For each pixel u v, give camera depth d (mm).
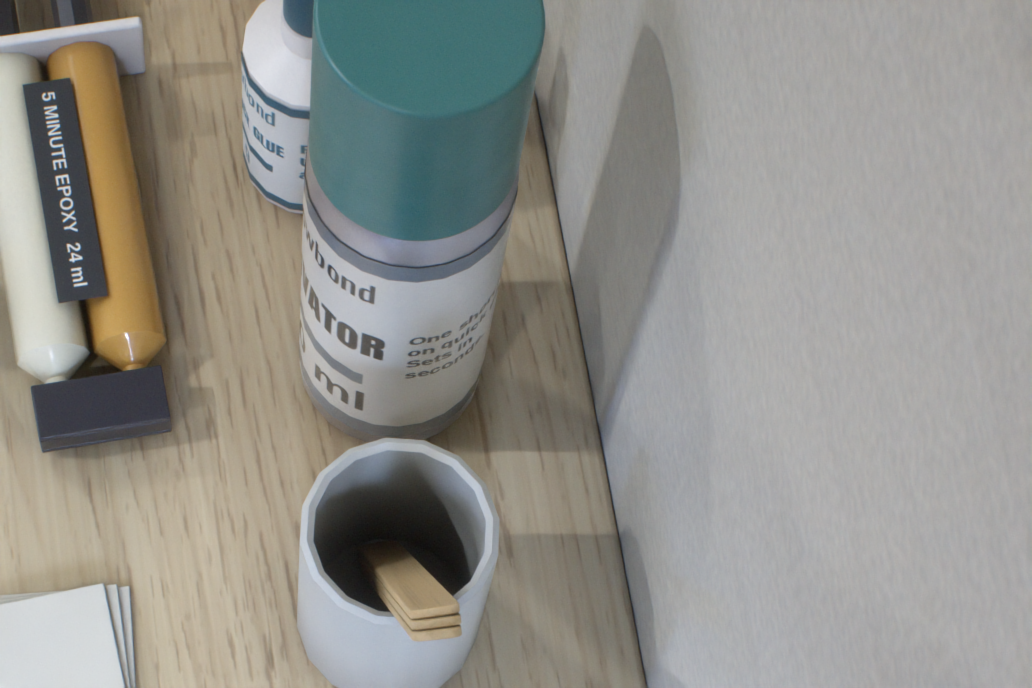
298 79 558
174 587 577
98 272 582
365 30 447
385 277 503
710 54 444
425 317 521
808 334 402
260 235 610
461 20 449
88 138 593
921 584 358
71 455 586
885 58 345
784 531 434
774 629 449
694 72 458
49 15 627
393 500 556
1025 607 315
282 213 612
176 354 597
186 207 611
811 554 417
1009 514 317
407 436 585
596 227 572
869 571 384
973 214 317
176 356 597
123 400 578
